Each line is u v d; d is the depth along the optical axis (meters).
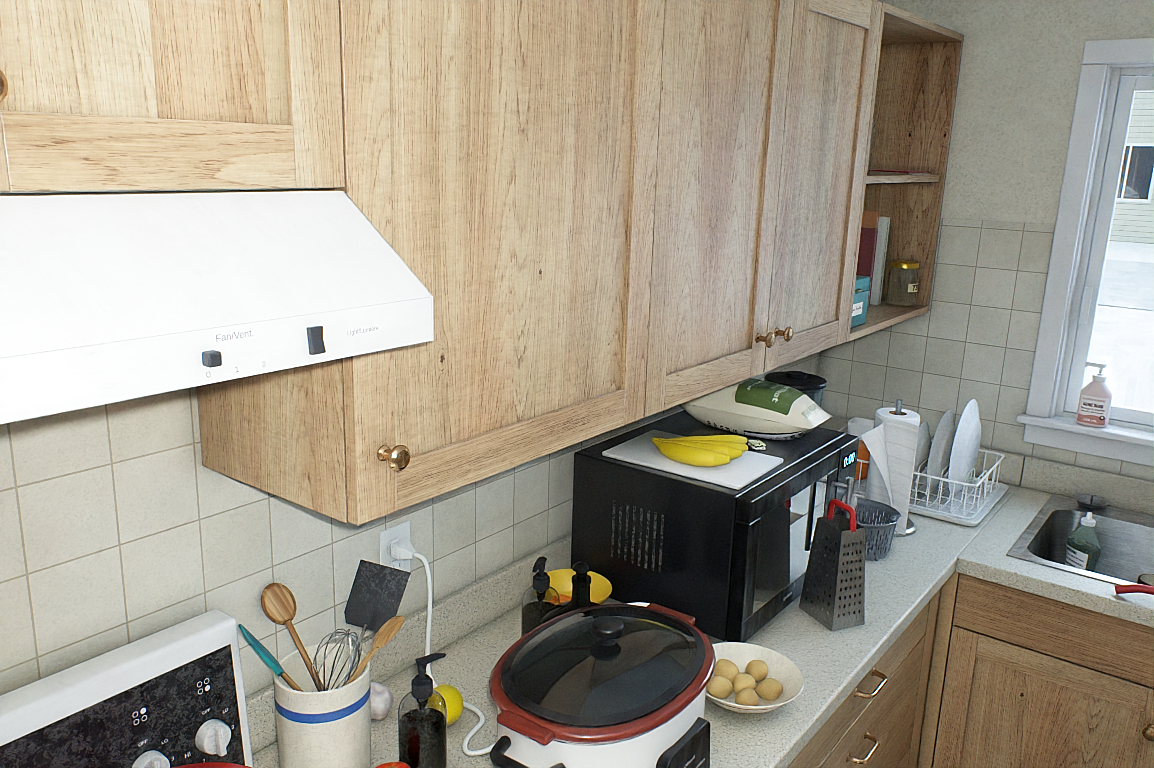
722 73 1.550
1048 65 2.413
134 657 1.149
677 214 1.513
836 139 1.975
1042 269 2.503
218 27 0.833
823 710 1.540
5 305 0.639
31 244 0.690
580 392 1.380
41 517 1.085
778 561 1.792
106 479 1.139
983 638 2.177
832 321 2.130
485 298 1.177
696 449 1.748
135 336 0.679
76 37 0.740
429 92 1.043
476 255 1.150
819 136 1.904
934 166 2.608
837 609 1.783
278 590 1.348
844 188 2.058
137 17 0.775
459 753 1.394
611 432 2.035
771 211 1.769
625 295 1.430
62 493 1.100
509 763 1.129
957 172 2.591
